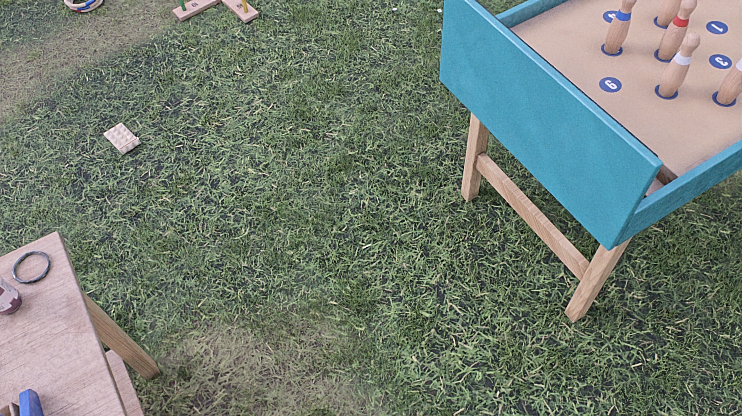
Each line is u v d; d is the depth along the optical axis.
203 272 1.833
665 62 1.382
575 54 1.411
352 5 2.523
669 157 1.230
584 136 1.097
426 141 2.089
